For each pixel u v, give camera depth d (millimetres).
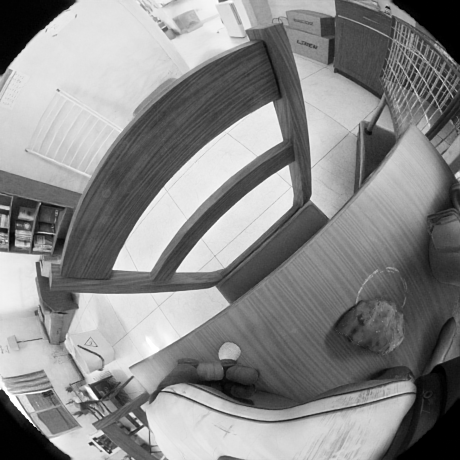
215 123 153
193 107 126
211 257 1034
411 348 113
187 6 1133
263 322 190
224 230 1027
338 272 171
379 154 647
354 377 138
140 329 1165
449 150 108
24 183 660
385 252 153
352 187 823
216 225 1046
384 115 748
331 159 873
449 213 71
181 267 1090
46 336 1388
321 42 683
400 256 145
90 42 324
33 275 1304
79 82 572
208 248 1046
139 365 243
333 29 523
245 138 1053
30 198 709
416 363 99
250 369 87
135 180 151
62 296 1417
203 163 1126
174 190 1174
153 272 285
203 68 97
